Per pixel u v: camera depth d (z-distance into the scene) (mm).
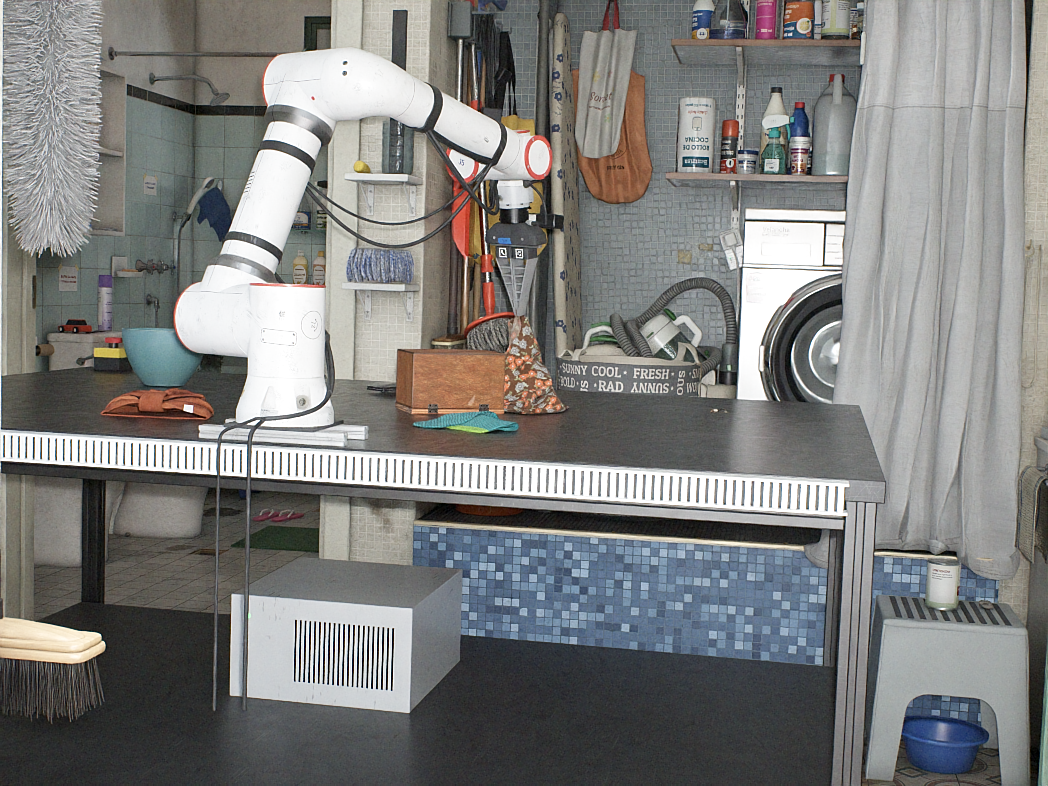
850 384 3434
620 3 4508
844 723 1984
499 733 2658
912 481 3464
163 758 2460
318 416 2140
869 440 2459
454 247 3845
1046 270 3372
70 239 1330
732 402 3160
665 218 4531
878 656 3189
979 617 3185
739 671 3143
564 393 3248
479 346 3831
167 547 5487
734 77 4462
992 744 3398
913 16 3410
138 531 5672
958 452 3346
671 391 3781
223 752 2501
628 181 4505
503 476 2021
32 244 1335
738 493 1952
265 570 5129
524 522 3715
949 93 3409
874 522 1957
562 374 3872
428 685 2892
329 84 2263
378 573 3057
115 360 3460
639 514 2022
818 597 3504
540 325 4512
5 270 3845
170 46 6613
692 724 2753
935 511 3363
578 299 4503
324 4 6762
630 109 4487
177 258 6753
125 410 2492
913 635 3137
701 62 4418
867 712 3301
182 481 2162
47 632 1283
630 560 3581
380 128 3634
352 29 3612
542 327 4552
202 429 2151
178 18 6684
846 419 2842
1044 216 3364
